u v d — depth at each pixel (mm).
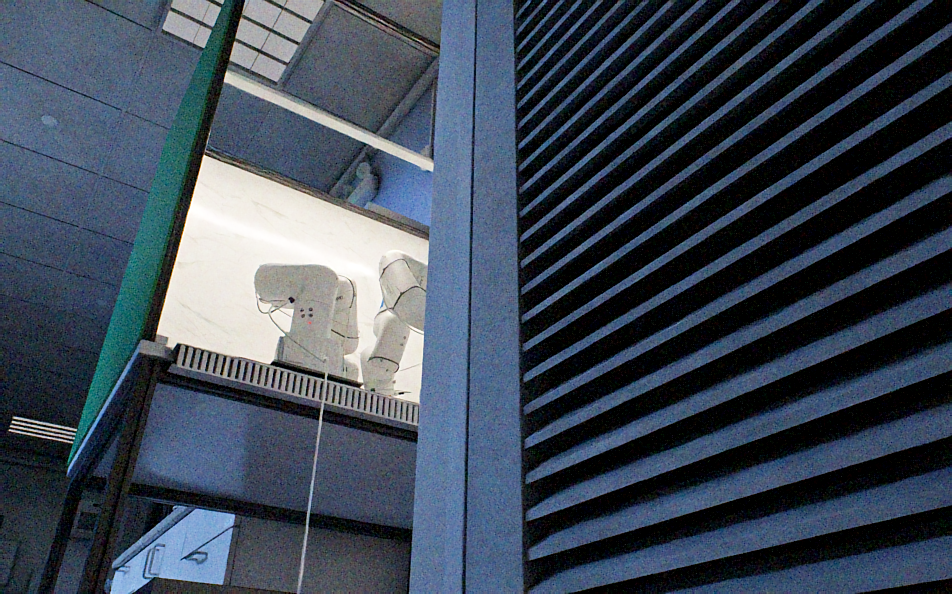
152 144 4086
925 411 324
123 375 1304
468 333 654
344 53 3549
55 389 6852
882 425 338
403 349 1854
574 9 676
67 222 4702
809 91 426
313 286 1520
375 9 3339
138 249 1868
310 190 2516
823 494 358
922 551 302
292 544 2042
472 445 592
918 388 755
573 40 686
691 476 788
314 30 3445
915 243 352
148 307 1254
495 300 630
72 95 3783
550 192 614
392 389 1855
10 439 7955
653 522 416
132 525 8558
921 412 326
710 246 1012
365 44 3504
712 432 418
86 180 4345
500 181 689
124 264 5092
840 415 1021
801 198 1251
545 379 580
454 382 647
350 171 4039
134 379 1237
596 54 625
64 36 3471
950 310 741
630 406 779
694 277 447
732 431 395
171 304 2090
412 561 623
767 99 1348
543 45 714
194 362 1227
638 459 463
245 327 2188
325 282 1532
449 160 814
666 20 577
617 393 478
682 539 412
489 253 664
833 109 398
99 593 1049
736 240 1061
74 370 6509
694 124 1139
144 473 1744
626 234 795
